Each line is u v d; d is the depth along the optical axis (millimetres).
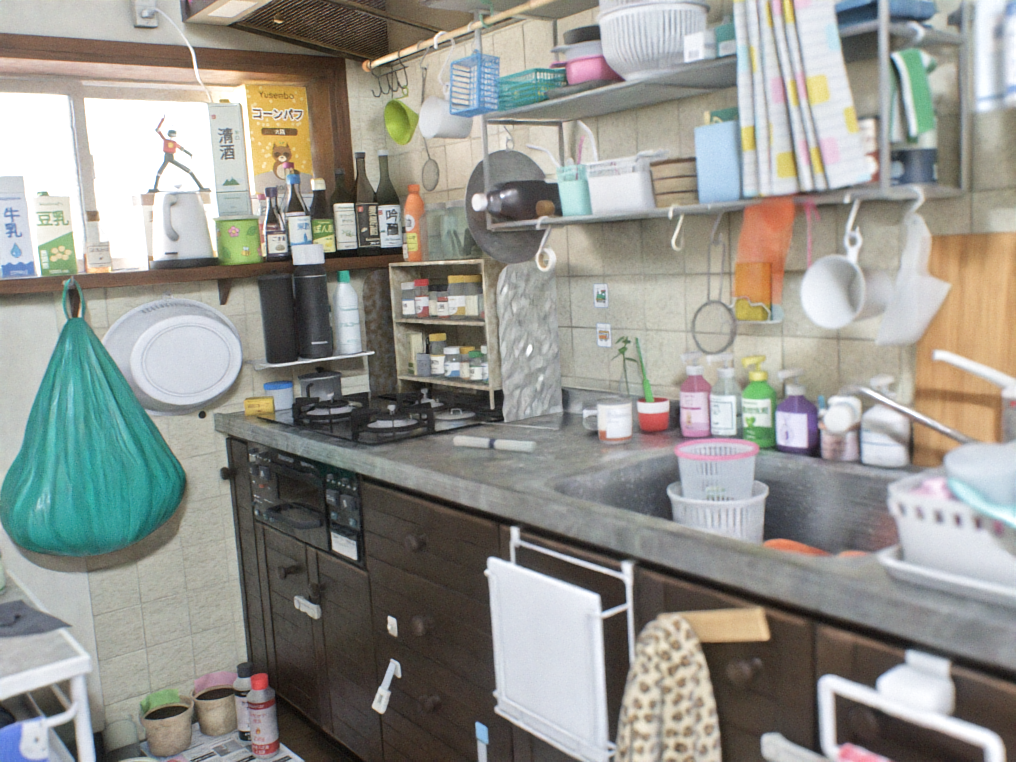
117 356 2392
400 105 2259
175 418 2554
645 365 2143
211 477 2623
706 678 1307
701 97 1925
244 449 2532
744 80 1485
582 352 2302
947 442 1560
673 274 2046
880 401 1498
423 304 2661
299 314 2584
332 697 2303
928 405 1583
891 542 1580
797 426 1740
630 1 1709
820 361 1785
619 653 1457
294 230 2632
